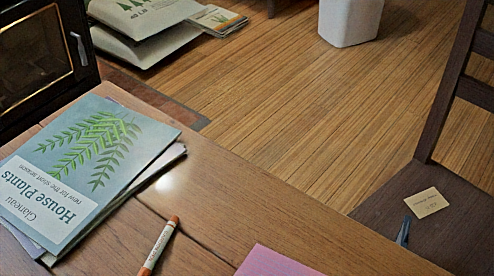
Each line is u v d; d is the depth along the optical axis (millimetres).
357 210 986
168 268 559
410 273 554
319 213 625
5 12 1349
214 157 700
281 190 655
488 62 2259
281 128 1857
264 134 1830
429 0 2760
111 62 2190
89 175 648
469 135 1842
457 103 1998
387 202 1003
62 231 575
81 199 616
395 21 2531
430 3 2729
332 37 2292
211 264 565
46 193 621
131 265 560
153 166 671
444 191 1025
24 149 684
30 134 731
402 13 2607
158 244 569
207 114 1914
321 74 2132
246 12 2560
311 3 2659
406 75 2143
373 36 2361
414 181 1048
